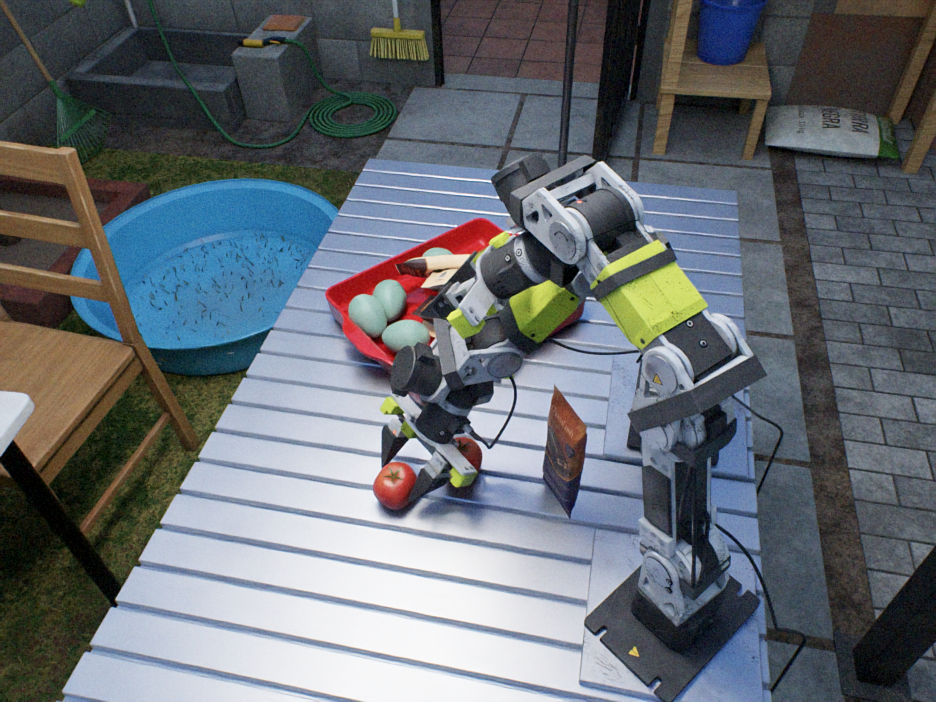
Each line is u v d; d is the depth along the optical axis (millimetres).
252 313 2514
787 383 2229
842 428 2110
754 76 2969
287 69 3328
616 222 678
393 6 3356
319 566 984
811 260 2638
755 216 2818
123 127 3441
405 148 3242
